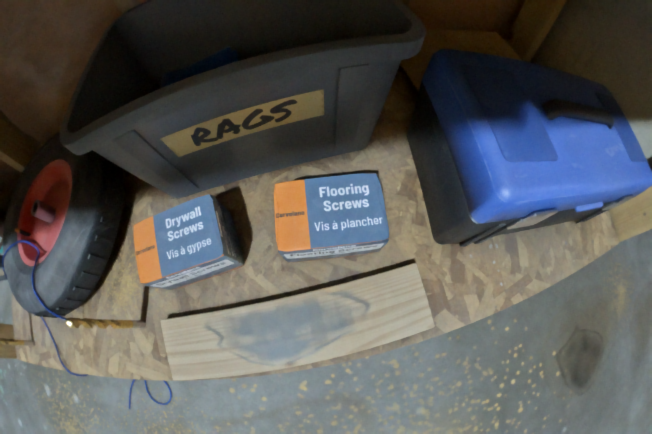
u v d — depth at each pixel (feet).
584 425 1.212
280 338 1.004
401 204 1.252
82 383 1.480
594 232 1.171
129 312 1.085
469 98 0.744
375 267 1.158
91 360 0.979
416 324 1.013
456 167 0.853
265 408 1.534
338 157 1.341
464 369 1.587
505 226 0.904
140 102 0.597
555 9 1.117
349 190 0.995
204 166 1.072
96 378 1.519
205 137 0.887
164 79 1.165
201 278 1.092
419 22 0.688
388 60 0.703
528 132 0.693
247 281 1.145
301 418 1.510
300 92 0.819
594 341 1.522
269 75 0.658
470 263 1.150
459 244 1.181
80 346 1.000
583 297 1.682
